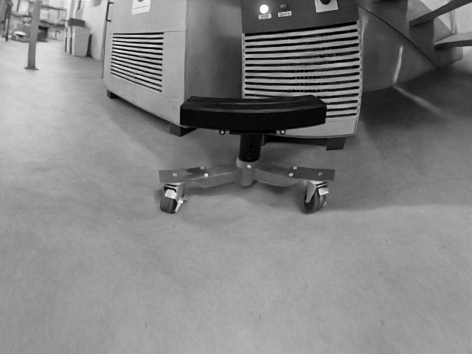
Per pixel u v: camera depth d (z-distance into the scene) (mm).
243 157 253
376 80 618
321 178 138
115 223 86
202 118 278
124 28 880
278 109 253
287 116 242
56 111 505
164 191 186
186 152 419
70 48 2964
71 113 541
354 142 270
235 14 982
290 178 175
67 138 345
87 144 357
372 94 569
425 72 321
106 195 167
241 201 190
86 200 123
